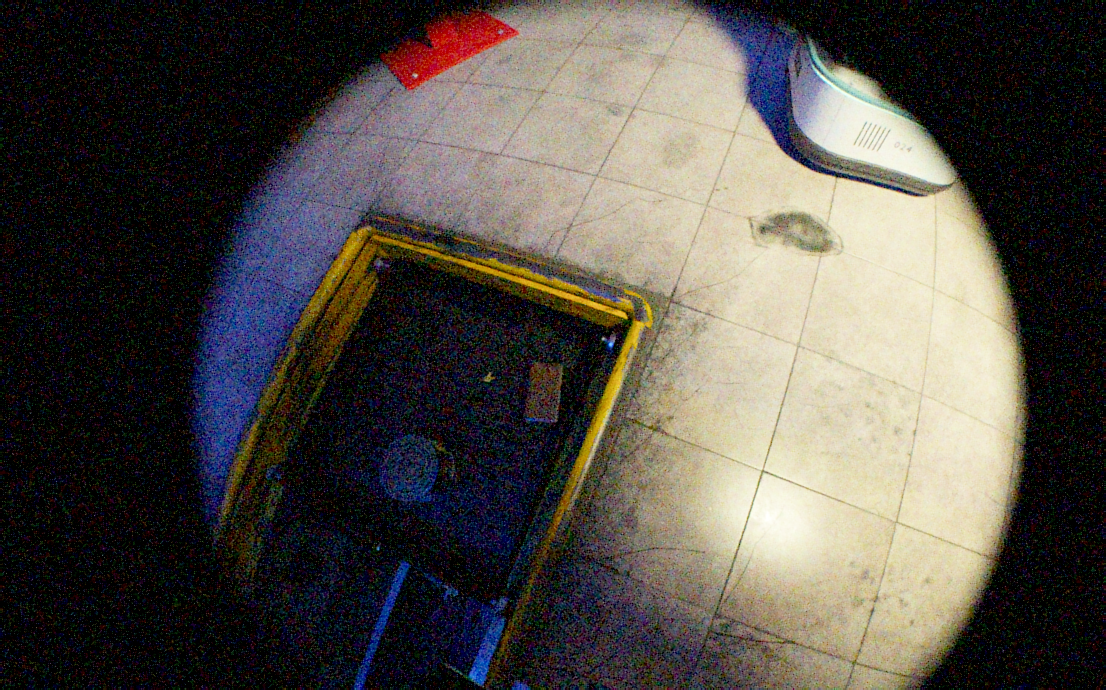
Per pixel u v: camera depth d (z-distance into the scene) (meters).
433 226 0.912
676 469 0.728
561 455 0.826
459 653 2.067
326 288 0.856
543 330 0.967
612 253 0.856
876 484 0.693
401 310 1.031
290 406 0.853
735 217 0.859
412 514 0.874
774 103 0.951
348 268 0.894
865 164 0.778
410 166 0.979
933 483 0.683
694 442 0.739
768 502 0.701
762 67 0.996
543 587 0.660
